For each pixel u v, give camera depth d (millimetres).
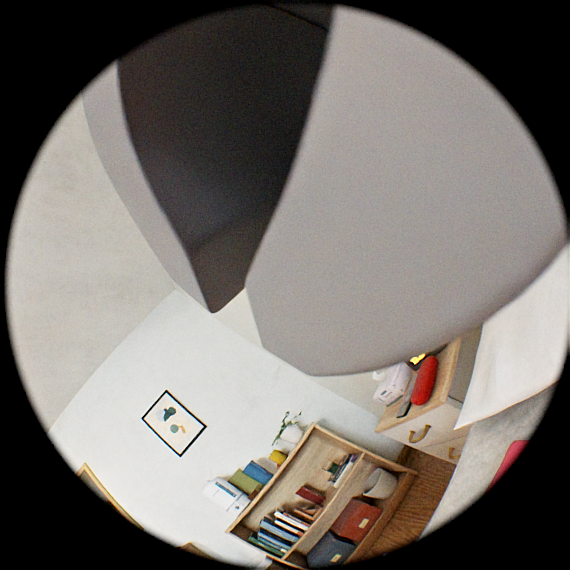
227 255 50
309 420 1656
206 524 1064
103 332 1697
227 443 1510
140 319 2067
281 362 1945
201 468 1362
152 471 1273
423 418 528
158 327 2068
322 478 1350
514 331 210
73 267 1250
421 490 920
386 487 1102
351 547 818
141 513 1003
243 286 67
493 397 218
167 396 1675
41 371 1127
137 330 2027
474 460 226
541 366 149
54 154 777
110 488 1069
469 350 512
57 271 1132
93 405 1505
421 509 766
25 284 901
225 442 1514
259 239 59
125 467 1236
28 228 816
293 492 1279
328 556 782
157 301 2189
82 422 1375
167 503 1123
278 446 1523
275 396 1767
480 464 206
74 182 1006
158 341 1981
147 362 1846
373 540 834
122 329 1896
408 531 681
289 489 1294
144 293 1997
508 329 225
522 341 188
